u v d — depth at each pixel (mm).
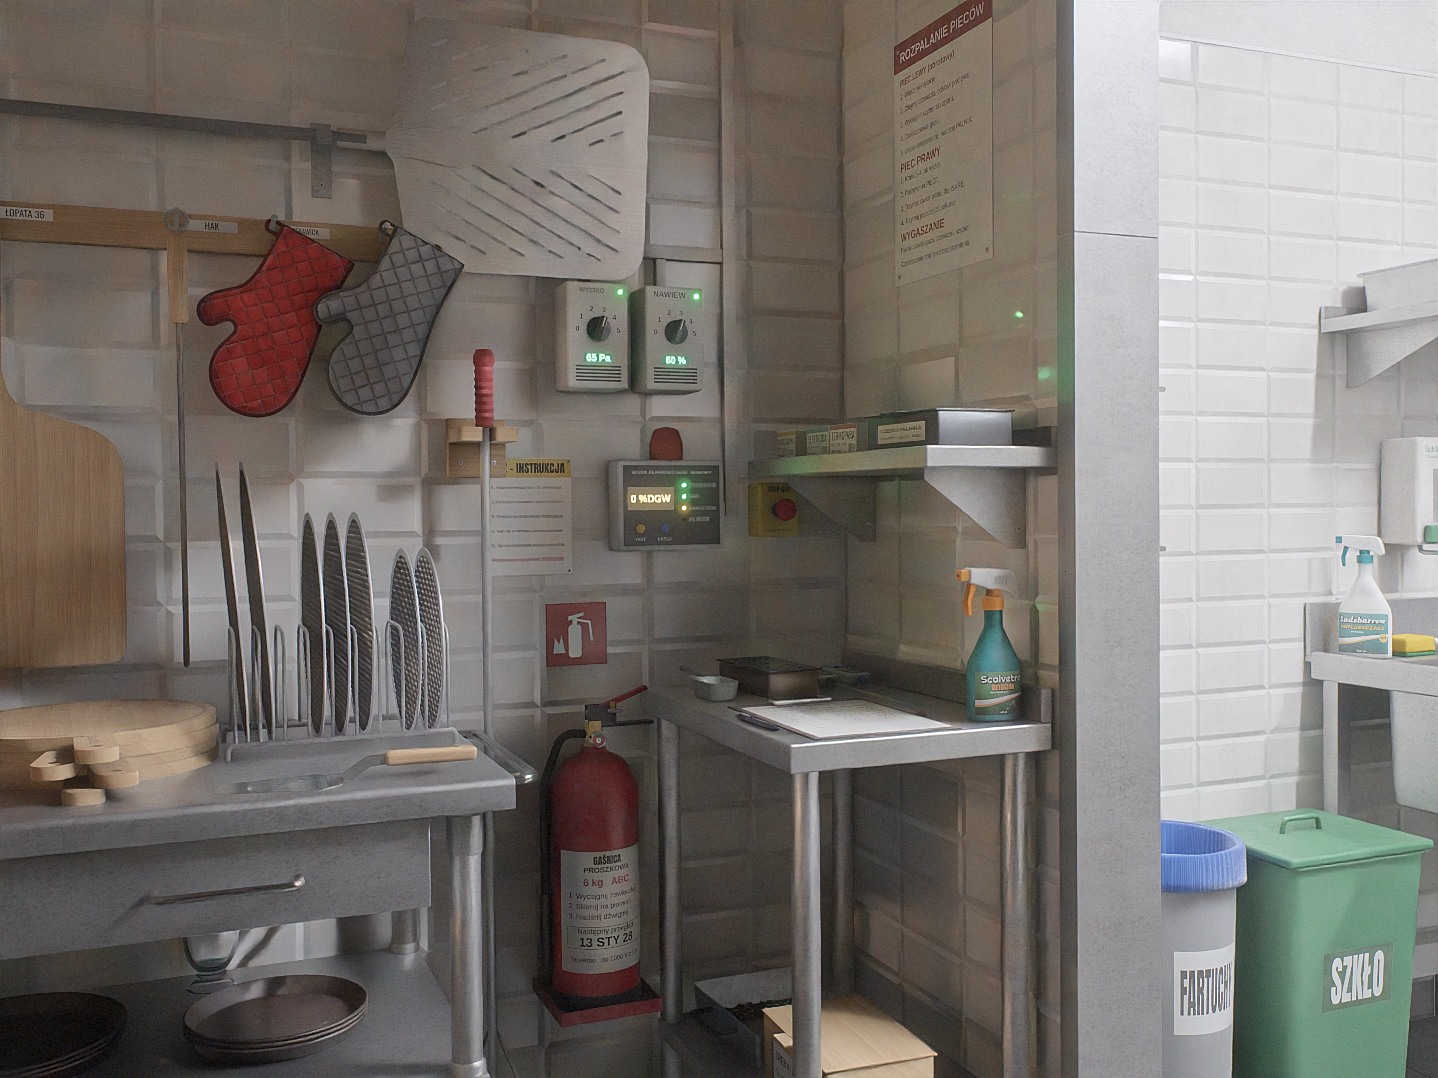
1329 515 2999
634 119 2294
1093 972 1908
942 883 2233
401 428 2217
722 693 2150
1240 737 2911
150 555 2074
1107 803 1913
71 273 2027
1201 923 2472
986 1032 2118
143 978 2080
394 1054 1753
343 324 2179
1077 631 1889
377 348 2102
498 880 2290
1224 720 2893
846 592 2534
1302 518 2969
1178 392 2832
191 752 1746
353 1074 1693
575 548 2334
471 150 2198
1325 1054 2581
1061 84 1899
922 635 2279
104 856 1509
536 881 2316
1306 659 2969
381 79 2197
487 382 2177
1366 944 2604
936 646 2237
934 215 2217
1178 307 2829
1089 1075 1908
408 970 2070
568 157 2260
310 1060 1738
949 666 2201
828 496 2384
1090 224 1887
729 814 2453
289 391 2084
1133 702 1928
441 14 2232
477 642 2271
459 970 1680
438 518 2242
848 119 2496
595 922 2181
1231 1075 2700
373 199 2194
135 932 1522
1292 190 2943
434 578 1887
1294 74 2940
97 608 2010
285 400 2084
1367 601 2895
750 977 2382
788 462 2251
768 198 2464
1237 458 2896
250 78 2120
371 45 2190
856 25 2462
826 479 2382
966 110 2124
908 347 2306
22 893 1478
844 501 2396
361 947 2205
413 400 2224
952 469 1946
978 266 2103
